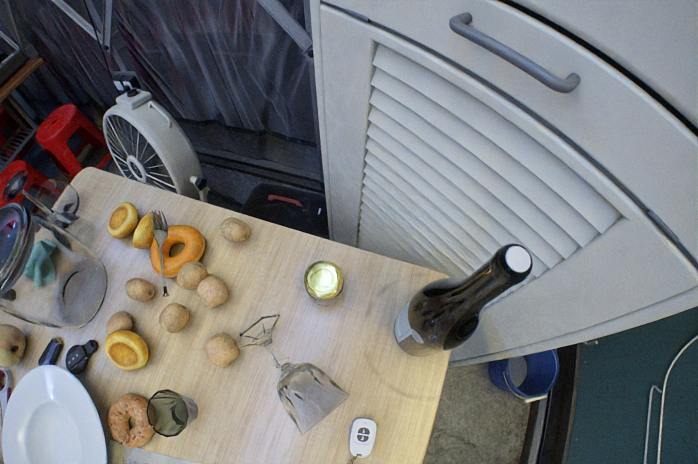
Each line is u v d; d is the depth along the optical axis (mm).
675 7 98
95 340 409
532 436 902
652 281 217
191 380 395
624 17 128
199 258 474
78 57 1469
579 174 235
